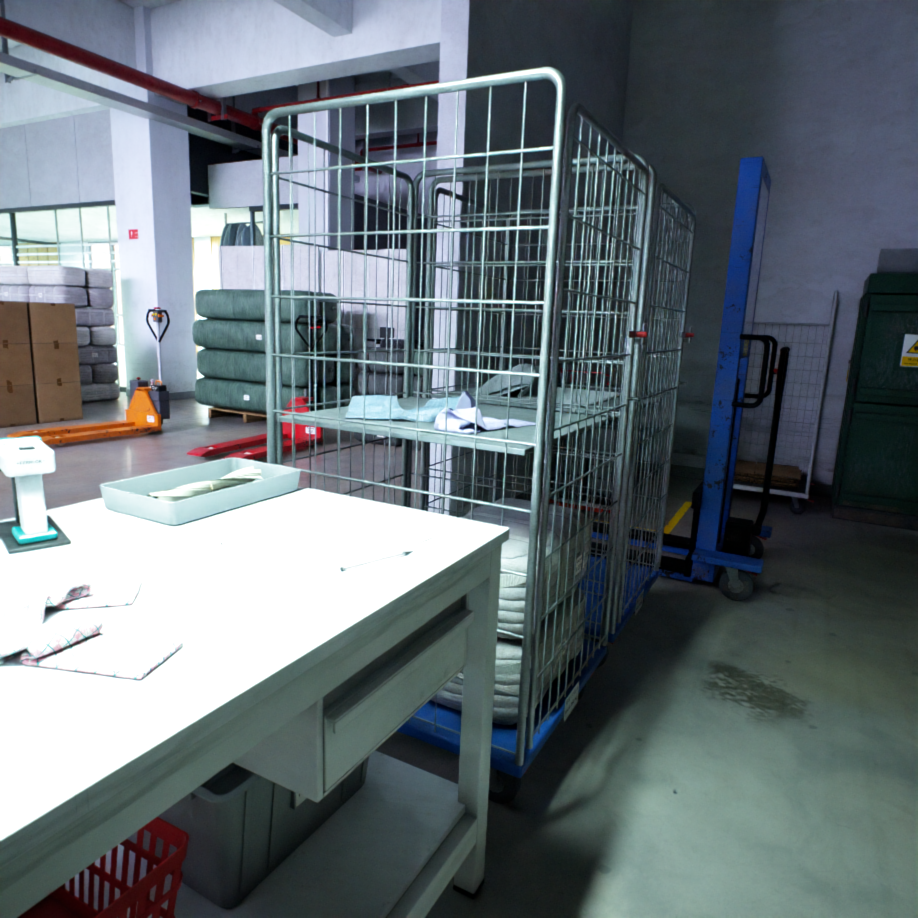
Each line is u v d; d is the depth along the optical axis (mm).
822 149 4757
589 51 4498
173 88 7720
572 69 4273
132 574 997
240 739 721
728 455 3074
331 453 5976
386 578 1021
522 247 3941
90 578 976
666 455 2674
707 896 1446
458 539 1218
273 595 940
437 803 1385
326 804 1305
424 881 1213
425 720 1684
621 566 2232
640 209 1874
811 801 1754
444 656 1139
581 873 1493
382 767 1489
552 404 1413
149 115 8153
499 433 1648
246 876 1122
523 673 1514
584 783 1788
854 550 3840
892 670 2465
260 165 9081
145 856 1011
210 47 7759
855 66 4591
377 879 1191
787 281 4990
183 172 8818
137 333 9009
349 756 917
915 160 4513
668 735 2015
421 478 2526
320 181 8598
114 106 7847
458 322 3368
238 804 1063
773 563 3567
